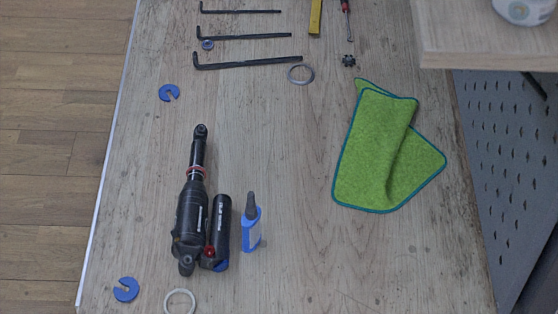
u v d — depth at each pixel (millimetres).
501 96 969
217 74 1269
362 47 1319
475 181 1083
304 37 1332
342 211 1096
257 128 1194
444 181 1135
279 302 1000
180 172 1135
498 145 977
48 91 2494
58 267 2073
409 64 1294
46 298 2012
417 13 664
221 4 1384
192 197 1045
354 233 1072
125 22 2720
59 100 2470
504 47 636
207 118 1205
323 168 1146
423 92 1252
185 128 1191
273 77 1267
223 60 1291
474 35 645
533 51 634
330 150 1169
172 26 1343
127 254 1042
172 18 1357
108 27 2701
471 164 1107
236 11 1366
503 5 649
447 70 1287
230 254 1046
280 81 1262
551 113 793
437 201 1111
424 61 642
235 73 1271
